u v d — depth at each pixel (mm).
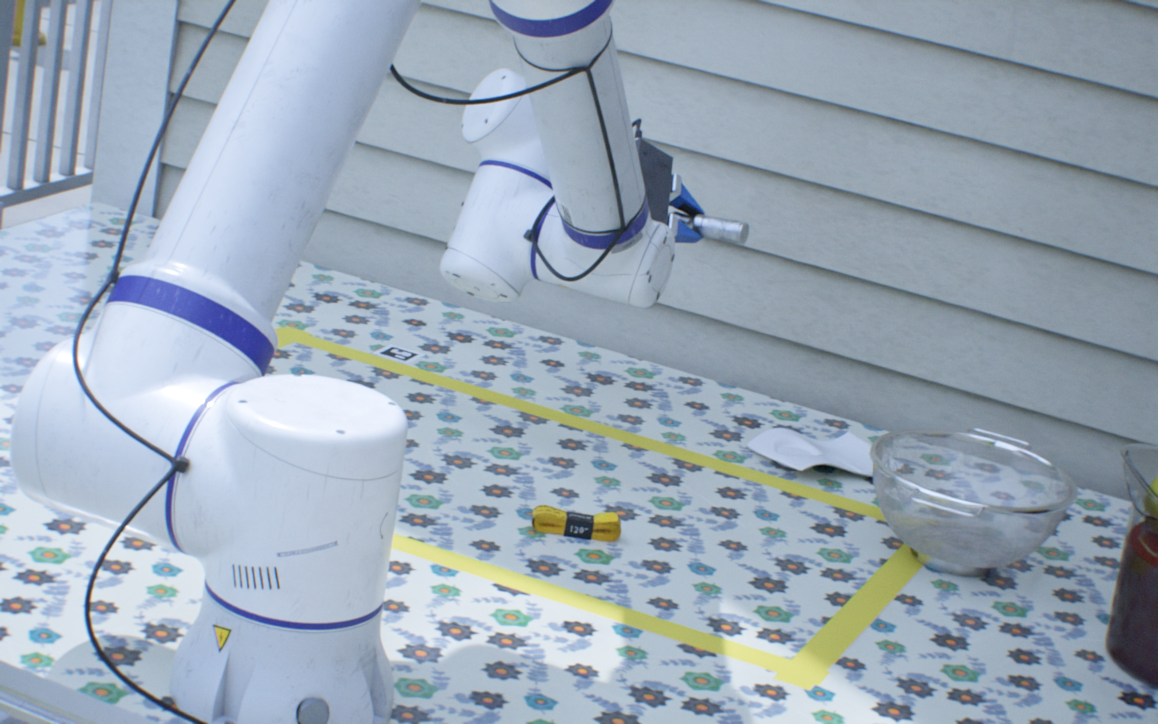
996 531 2776
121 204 3589
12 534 2381
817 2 3080
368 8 2224
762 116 3153
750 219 3189
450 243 2776
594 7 2329
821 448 2992
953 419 3138
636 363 3228
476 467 2769
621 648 2366
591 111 2467
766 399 3173
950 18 3014
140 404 2064
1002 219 3044
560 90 2433
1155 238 2970
